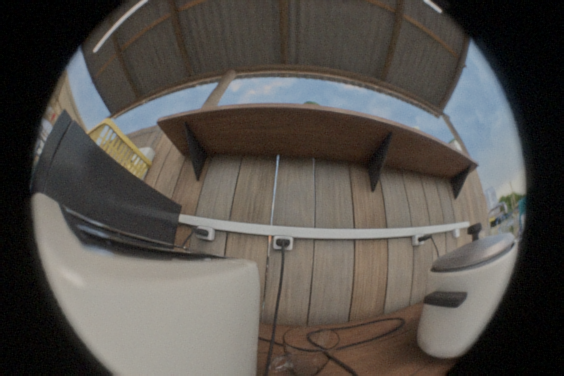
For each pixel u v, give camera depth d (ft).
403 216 1.399
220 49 2.966
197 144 1.527
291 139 1.461
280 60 3.225
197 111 1.160
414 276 1.108
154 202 0.892
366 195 1.523
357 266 1.245
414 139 1.111
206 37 2.522
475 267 0.181
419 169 1.537
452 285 0.259
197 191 1.608
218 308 0.166
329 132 1.308
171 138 1.469
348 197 1.525
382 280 1.156
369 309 1.047
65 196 0.172
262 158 1.738
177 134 1.412
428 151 1.185
